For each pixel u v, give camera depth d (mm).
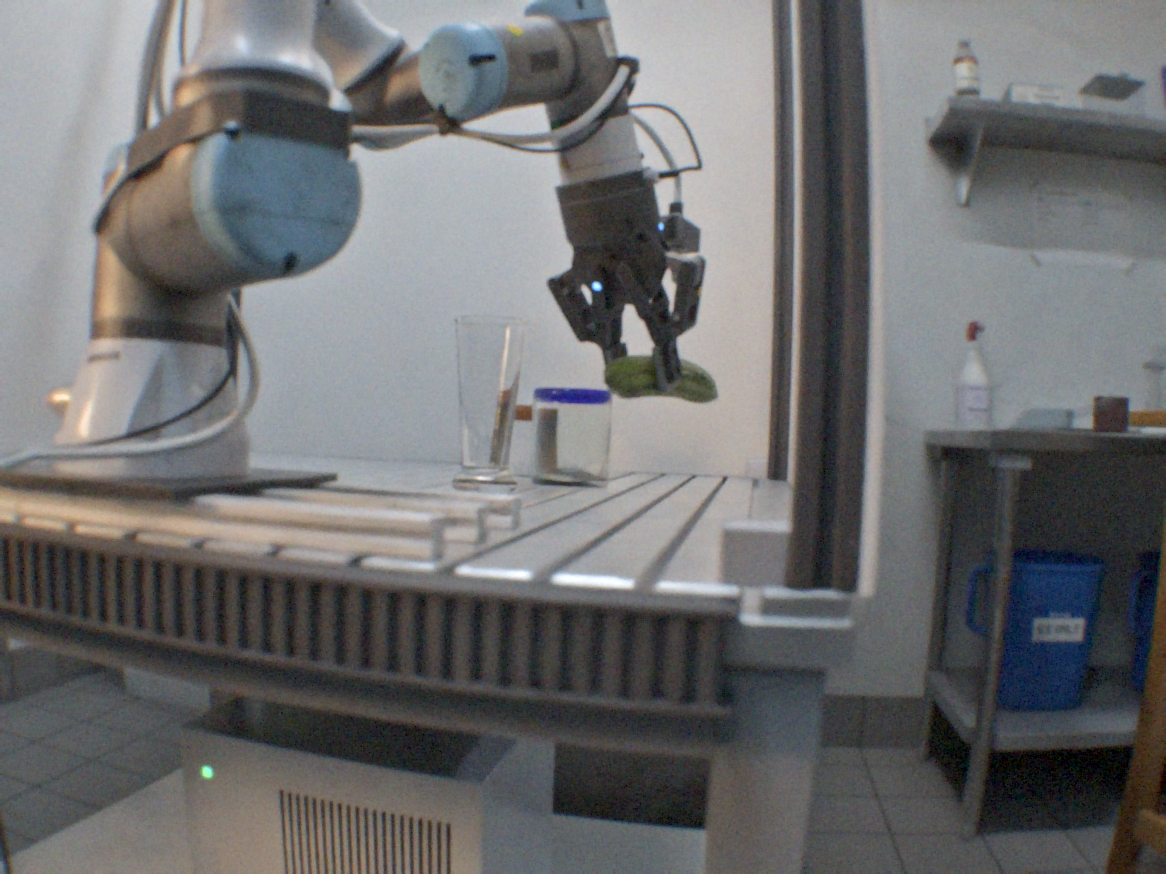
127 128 1125
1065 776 1826
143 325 470
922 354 2112
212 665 416
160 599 380
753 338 1242
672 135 1266
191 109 382
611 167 603
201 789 852
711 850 362
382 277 1364
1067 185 2034
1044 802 1691
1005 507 1536
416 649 350
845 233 343
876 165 339
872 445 340
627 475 1235
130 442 452
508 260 1319
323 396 1385
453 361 1338
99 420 453
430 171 1347
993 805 1708
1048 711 1638
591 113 577
